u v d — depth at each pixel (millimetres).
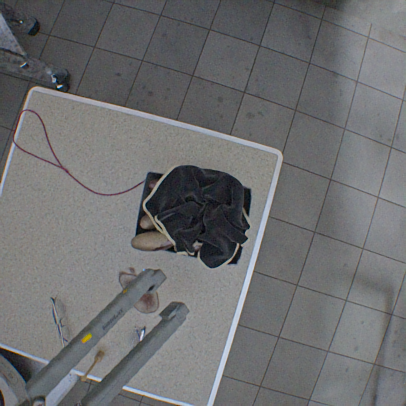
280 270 1393
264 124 1419
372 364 1376
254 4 1442
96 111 682
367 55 1434
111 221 672
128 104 1421
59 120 681
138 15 1439
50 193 674
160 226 583
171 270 668
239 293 667
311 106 1422
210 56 1431
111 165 677
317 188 1408
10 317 663
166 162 677
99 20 1438
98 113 681
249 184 676
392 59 1433
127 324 664
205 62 1430
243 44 1434
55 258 669
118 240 671
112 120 681
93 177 676
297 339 1381
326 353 1378
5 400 949
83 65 1429
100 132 680
